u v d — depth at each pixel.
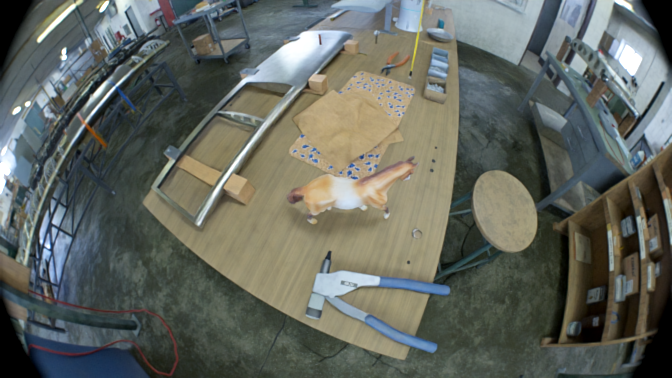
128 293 0.968
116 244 1.171
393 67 0.702
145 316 0.901
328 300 0.328
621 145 0.491
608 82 0.444
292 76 0.603
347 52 0.758
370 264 0.372
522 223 0.569
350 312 0.315
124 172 1.589
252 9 4.294
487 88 1.930
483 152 1.463
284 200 0.448
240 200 0.440
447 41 0.828
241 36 3.037
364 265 0.372
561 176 1.112
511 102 1.816
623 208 0.493
